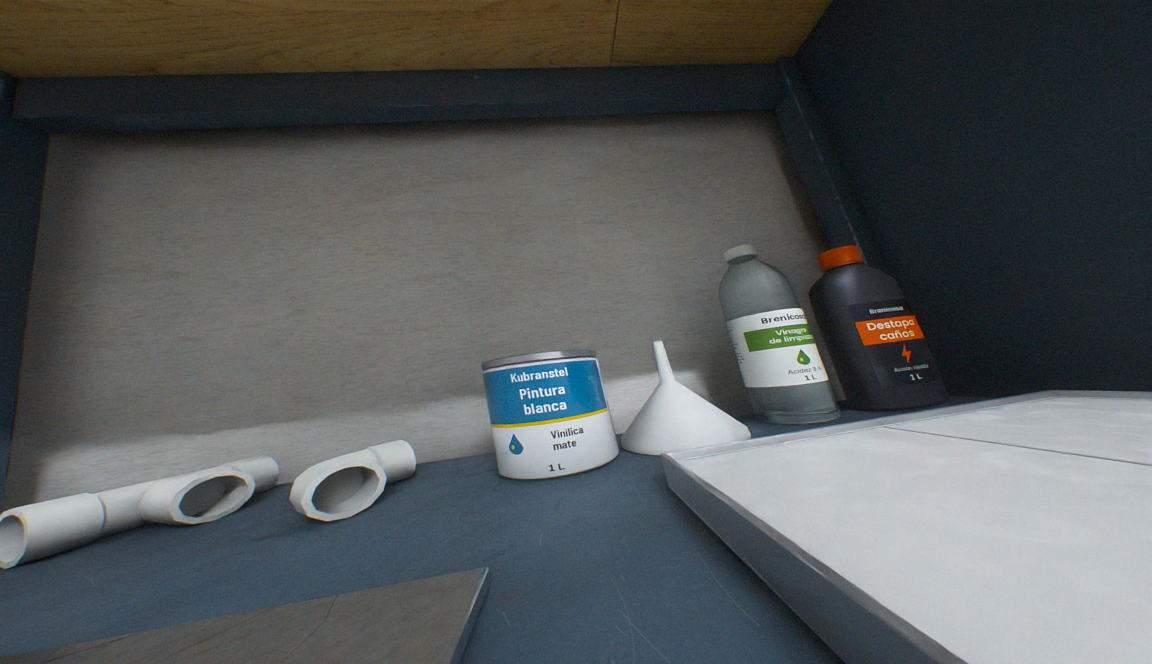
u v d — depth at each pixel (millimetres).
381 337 411
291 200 441
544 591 107
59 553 207
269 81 407
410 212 452
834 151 447
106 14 333
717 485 142
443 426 395
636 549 126
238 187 439
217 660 84
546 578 114
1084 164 251
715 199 500
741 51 462
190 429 371
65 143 432
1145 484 99
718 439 251
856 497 114
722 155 519
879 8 361
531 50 423
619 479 212
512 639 89
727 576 103
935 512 98
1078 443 137
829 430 202
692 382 433
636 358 434
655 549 124
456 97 425
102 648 95
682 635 83
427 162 472
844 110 423
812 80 458
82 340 381
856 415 311
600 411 261
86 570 174
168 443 366
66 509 206
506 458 243
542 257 454
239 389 384
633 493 184
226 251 419
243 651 86
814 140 449
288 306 410
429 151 476
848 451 165
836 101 430
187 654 87
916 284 383
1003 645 55
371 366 403
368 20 368
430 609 93
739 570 105
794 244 494
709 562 112
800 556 79
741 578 101
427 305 426
